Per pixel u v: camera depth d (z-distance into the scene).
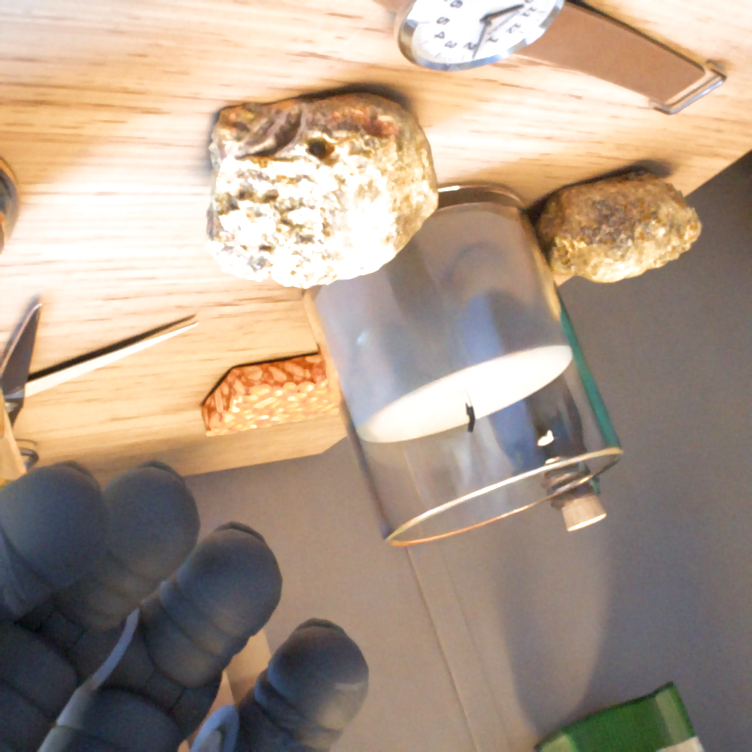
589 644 0.678
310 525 0.593
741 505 0.837
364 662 0.143
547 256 0.352
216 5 0.206
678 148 0.358
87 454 0.452
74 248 0.279
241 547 0.138
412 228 0.268
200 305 0.345
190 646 0.135
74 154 0.237
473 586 0.642
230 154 0.242
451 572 0.637
